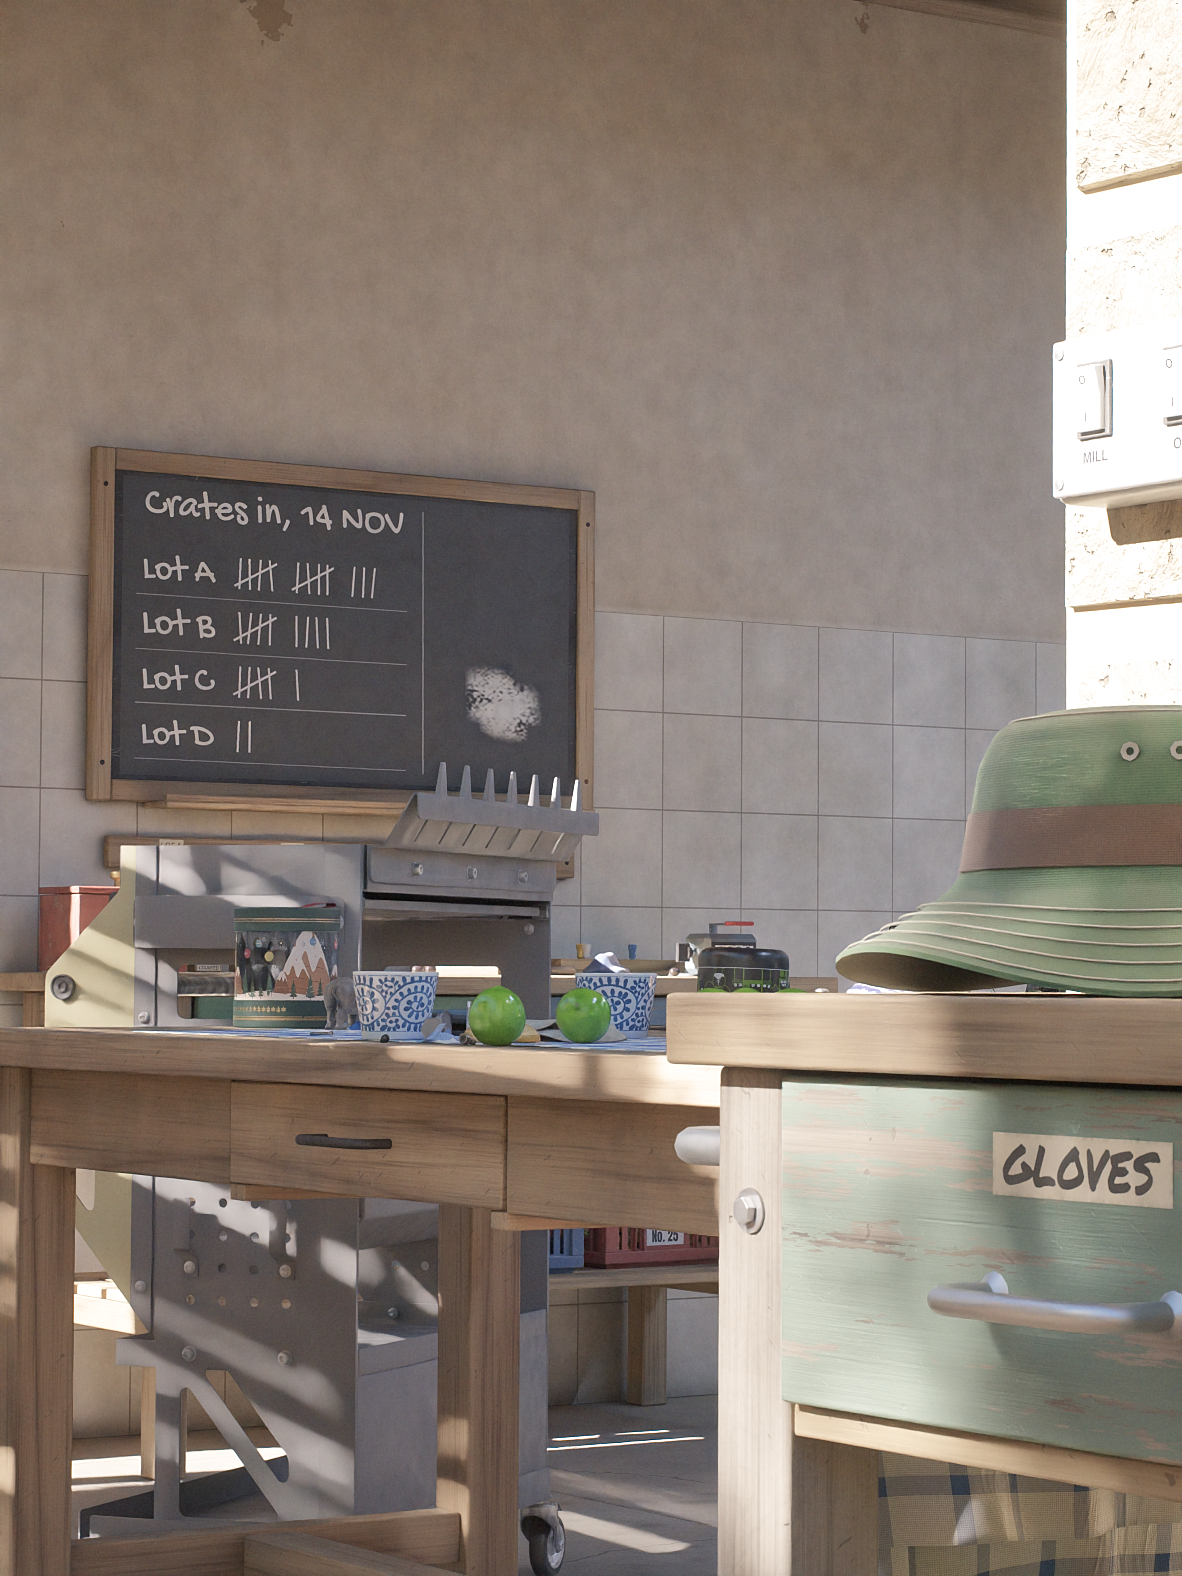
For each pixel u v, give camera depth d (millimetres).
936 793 8162
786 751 7942
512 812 5083
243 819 7217
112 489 7053
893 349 8144
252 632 7215
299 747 7263
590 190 7722
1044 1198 1556
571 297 7686
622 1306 7659
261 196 7293
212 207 7232
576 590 7633
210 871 4887
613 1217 3255
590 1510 6101
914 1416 1621
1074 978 1570
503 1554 4548
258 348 7275
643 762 7738
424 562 7435
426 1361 4985
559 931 7608
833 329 8055
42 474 7013
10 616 6963
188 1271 4864
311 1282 4808
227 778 7174
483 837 5074
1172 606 2248
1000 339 8313
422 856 4965
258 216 7287
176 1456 4865
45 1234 4229
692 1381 7748
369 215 7426
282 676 7248
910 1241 1627
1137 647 2272
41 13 7047
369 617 7361
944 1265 1608
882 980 1783
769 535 7940
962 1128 1601
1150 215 2276
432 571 7445
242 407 7251
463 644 7478
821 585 8011
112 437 7096
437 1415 4586
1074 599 2310
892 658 8108
